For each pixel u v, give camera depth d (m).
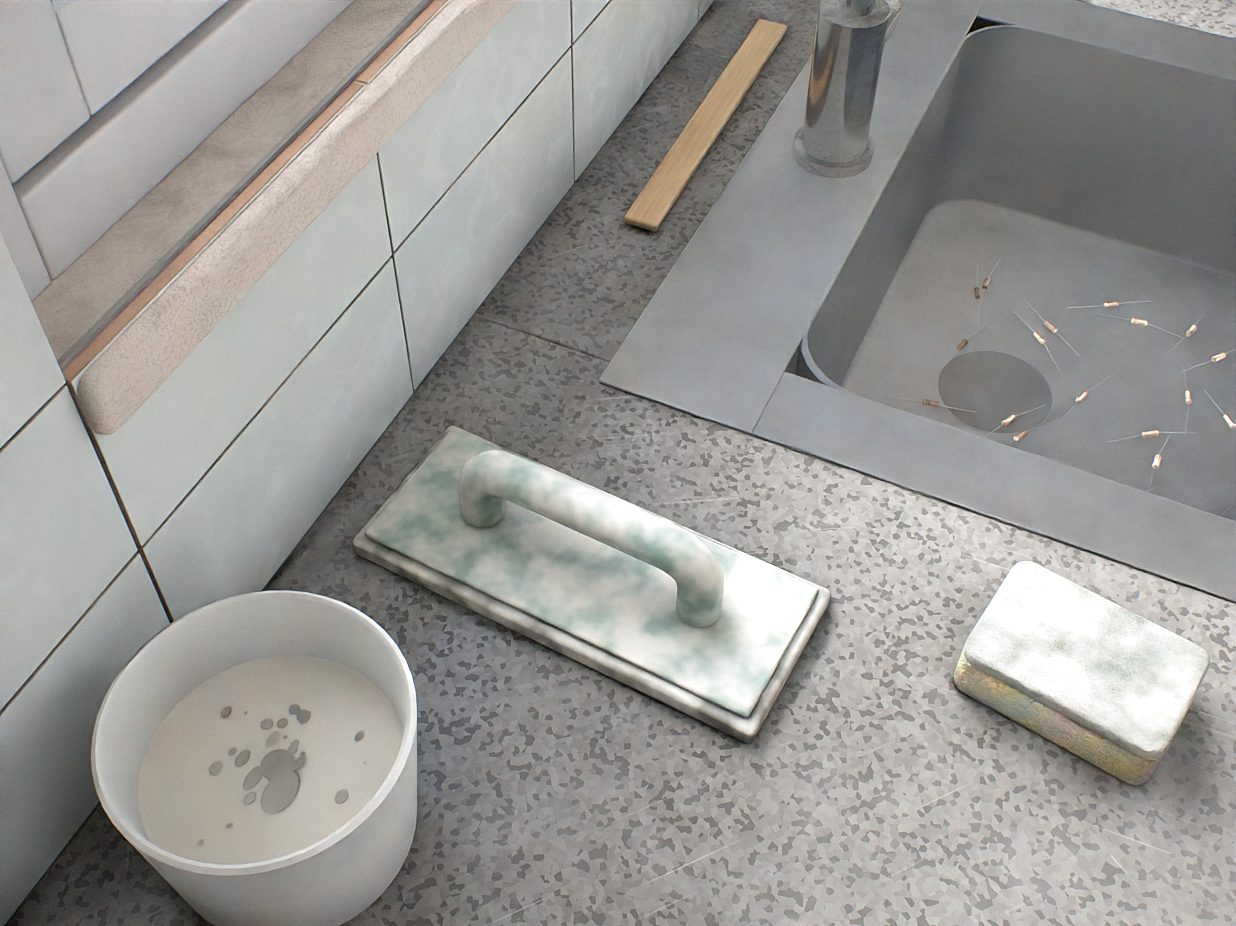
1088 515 0.711
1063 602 0.641
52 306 0.520
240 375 0.594
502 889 0.584
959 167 1.090
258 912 0.536
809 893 0.584
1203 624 0.672
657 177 0.878
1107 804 0.611
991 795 0.613
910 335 1.023
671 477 0.728
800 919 0.576
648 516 0.631
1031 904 0.581
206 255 0.539
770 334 0.794
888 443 0.742
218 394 0.584
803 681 0.650
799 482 0.727
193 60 0.560
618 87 0.893
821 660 0.657
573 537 0.683
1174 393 0.987
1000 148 1.074
